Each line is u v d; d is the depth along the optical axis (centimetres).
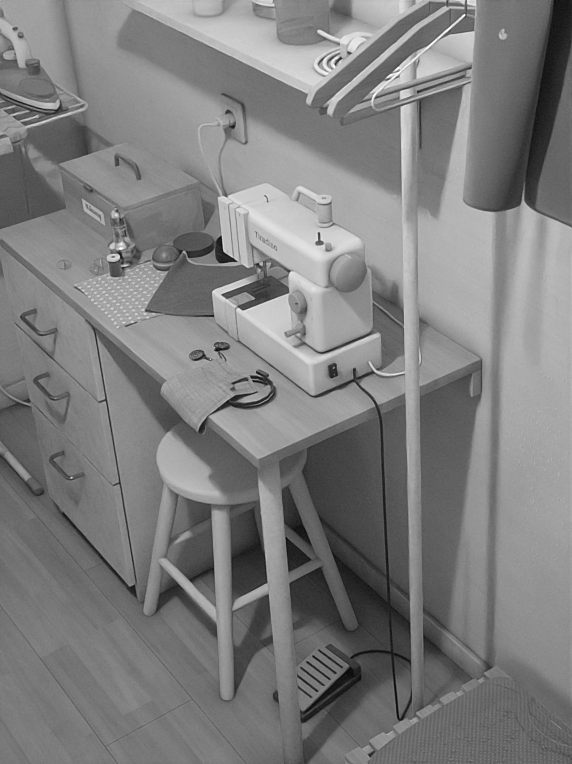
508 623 248.1
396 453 260.5
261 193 224.4
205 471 252.8
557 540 225.2
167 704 264.2
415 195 189.0
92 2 304.0
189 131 286.2
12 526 313.9
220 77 266.3
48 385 282.9
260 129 260.2
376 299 243.0
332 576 270.4
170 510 268.1
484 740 232.9
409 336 201.4
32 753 256.4
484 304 218.6
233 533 296.0
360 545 288.0
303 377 216.5
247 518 296.5
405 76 179.2
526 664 248.0
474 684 248.7
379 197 233.4
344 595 273.6
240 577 293.8
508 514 234.9
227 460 255.4
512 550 238.0
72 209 279.0
